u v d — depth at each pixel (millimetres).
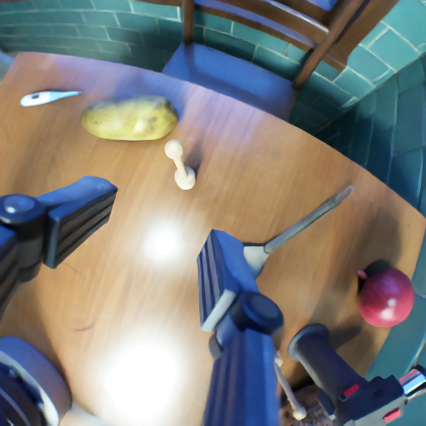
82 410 231
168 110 193
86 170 229
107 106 173
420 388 90
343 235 242
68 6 519
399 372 196
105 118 173
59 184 227
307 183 239
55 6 513
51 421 183
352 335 245
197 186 234
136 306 233
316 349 201
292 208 239
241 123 235
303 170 239
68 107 226
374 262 245
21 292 226
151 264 233
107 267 231
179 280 234
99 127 176
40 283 227
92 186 58
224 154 235
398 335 233
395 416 90
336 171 240
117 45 780
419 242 249
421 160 291
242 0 325
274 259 238
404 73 356
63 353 229
